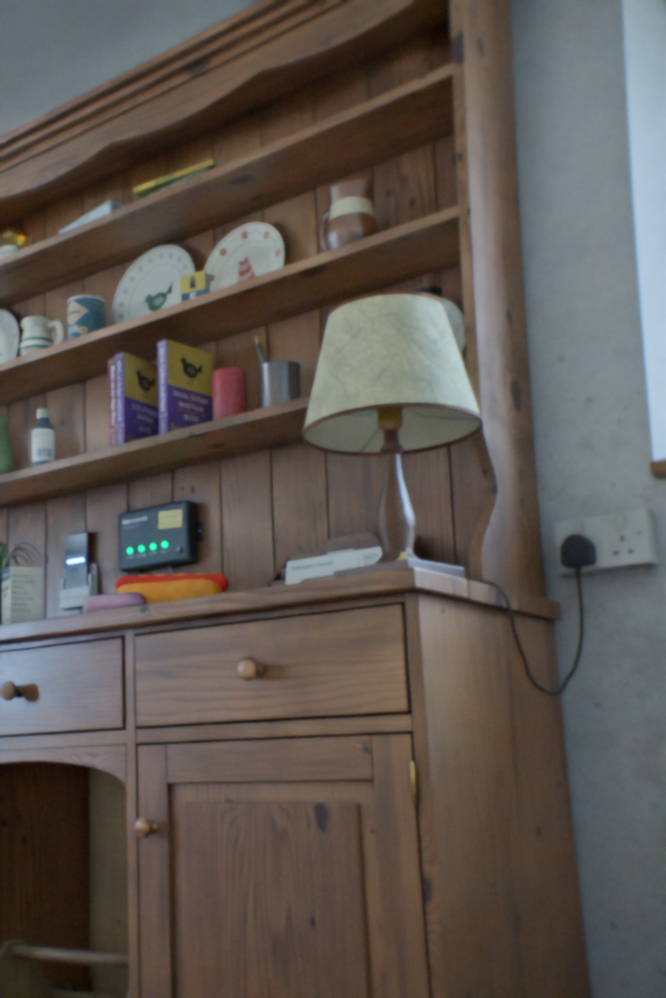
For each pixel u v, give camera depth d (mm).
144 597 2171
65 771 2640
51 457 2696
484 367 2034
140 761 2027
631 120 2162
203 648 1970
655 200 2212
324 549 2354
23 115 3120
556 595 2112
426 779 1697
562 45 2252
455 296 2272
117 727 2066
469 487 2200
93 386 2848
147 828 1961
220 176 2451
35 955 2310
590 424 2116
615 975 1977
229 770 1909
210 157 2708
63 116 2717
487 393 2030
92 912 2636
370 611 1782
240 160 2416
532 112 2270
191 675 1978
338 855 1771
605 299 2131
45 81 2978
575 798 2048
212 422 2371
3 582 2333
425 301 1892
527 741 1938
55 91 3019
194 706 1966
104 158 2816
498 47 2239
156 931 1959
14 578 2290
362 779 1759
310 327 2472
